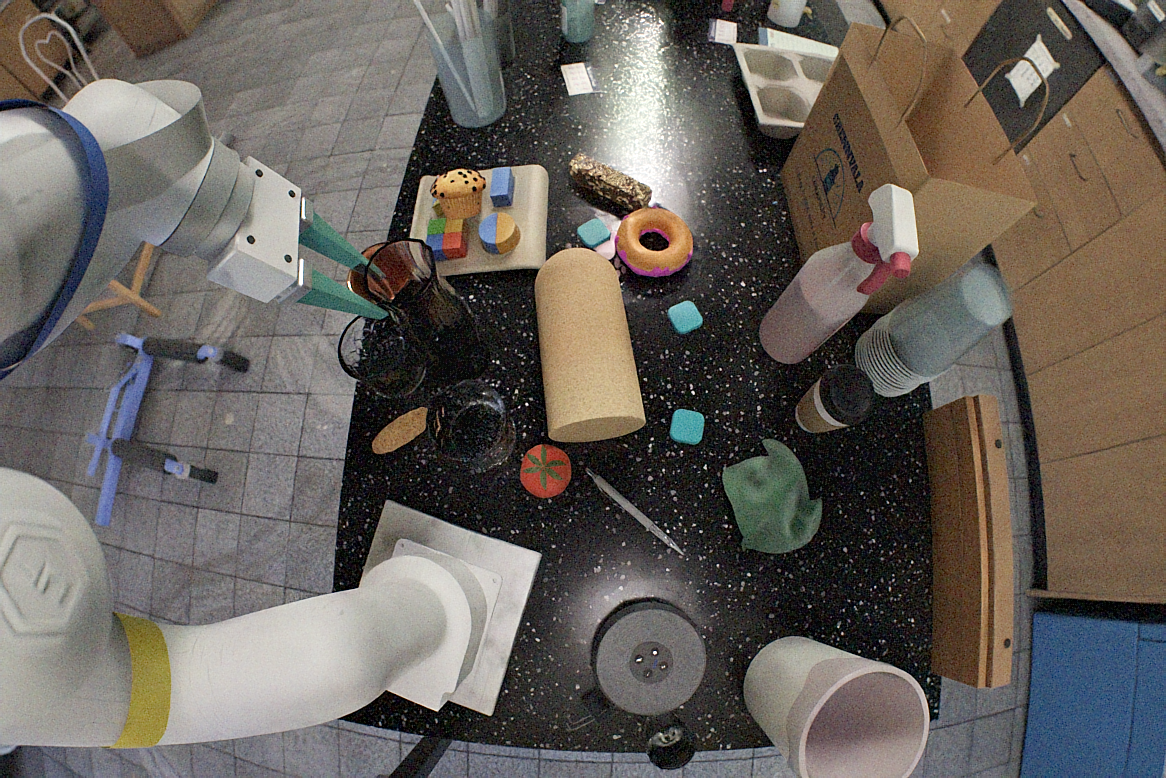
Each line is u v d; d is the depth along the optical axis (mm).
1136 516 812
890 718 346
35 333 127
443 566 430
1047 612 1117
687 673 450
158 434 1340
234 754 1085
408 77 1731
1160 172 671
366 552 511
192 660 214
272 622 231
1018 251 1276
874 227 340
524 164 643
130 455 1196
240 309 1454
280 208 277
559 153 648
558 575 507
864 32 391
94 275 180
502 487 530
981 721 1100
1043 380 1198
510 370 564
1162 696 619
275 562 1244
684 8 755
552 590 503
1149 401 791
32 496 85
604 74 696
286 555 1252
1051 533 1124
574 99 679
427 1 1902
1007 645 383
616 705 446
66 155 105
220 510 1281
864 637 484
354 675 230
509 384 560
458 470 535
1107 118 798
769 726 379
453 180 533
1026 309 1264
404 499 527
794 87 635
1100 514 939
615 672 451
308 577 1236
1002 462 434
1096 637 885
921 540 510
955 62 386
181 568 1228
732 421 549
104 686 158
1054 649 1034
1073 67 866
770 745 455
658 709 440
